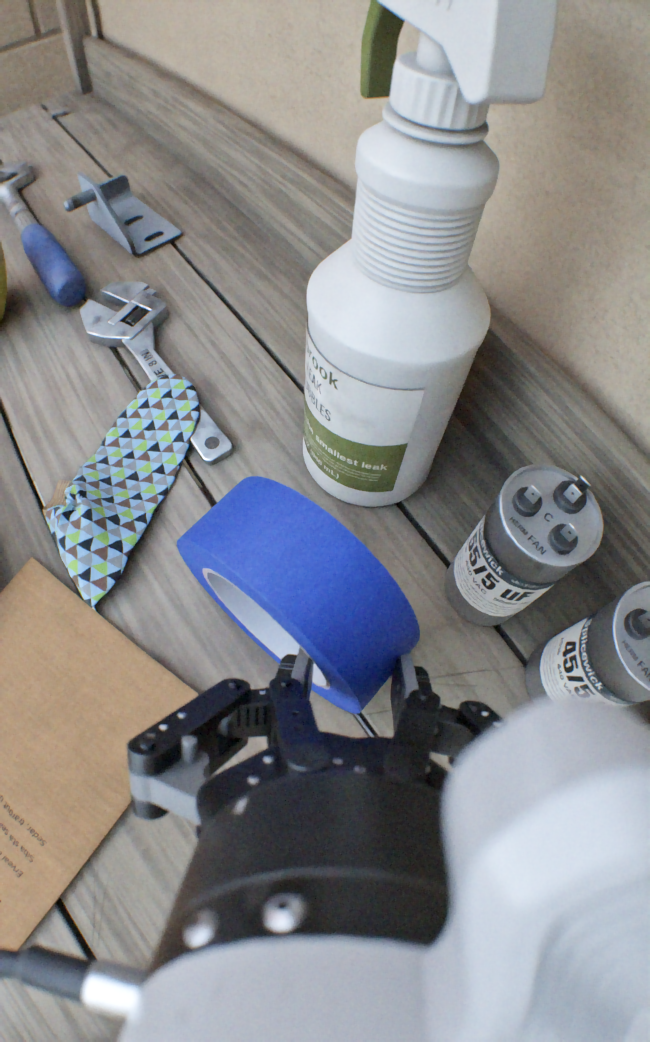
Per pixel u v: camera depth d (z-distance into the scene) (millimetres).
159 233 458
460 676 303
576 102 198
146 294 406
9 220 477
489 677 303
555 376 285
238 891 77
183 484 347
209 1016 54
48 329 405
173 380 366
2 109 661
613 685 218
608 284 248
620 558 301
